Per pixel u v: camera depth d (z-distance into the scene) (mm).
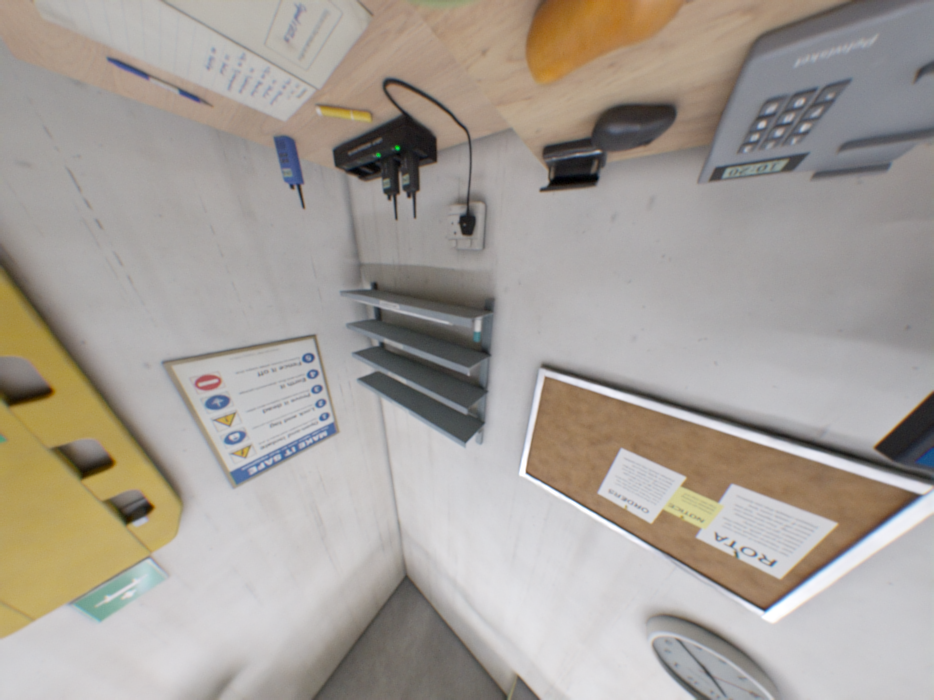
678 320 487
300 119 562
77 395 582
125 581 766
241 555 1046
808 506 446
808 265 370
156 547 774
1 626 580
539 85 279
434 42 347
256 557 1103
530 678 1439
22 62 463
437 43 348
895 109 224
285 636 1363
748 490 492
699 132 353
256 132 634
